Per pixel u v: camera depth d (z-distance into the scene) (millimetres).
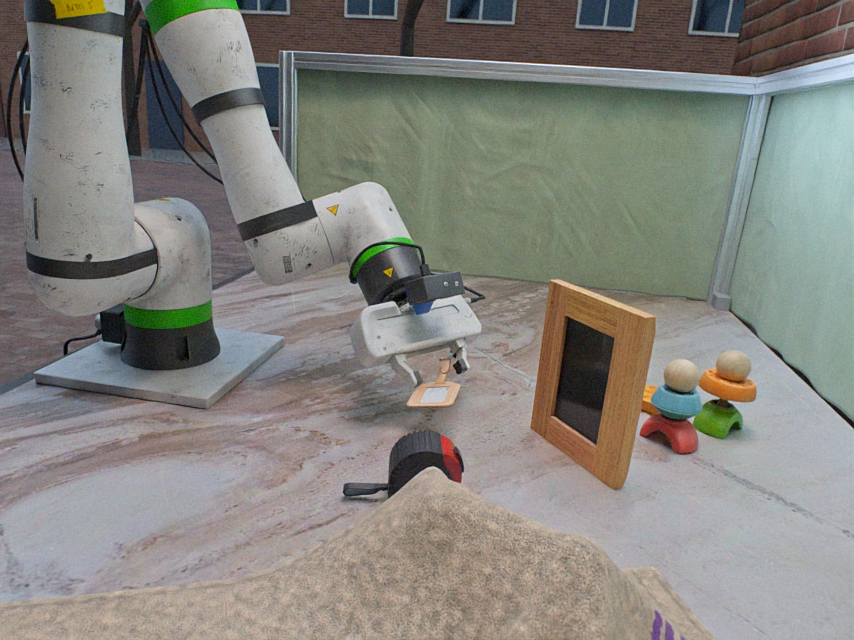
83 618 499
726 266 1607
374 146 1716
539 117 1621
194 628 498
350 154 1742
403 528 498
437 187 1730
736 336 1383
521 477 759
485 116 1643
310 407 904
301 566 549
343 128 1726
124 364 962
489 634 437
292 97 1674
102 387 896
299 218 883
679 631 529
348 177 1763
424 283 801
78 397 882
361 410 906
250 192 861
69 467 712
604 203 1659
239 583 548
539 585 430
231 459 754
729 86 1485
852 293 1021
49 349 2911
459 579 461
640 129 1586
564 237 1700
